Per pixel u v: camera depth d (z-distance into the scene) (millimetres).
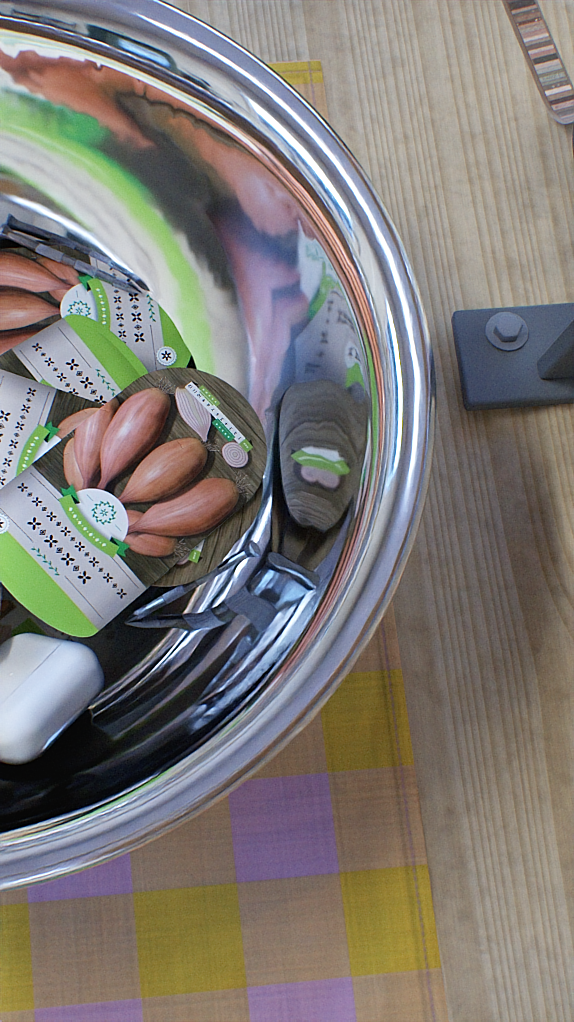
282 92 659
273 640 639
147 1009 658
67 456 678
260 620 663
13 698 650
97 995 659
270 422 703
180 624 697
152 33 668
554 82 803
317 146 654
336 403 665
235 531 688
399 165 785
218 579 698
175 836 680
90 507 673
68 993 659
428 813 689
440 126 792
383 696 703
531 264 772
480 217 778
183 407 693
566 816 692
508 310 755
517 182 785
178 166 701
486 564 725
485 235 775
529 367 746
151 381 695
